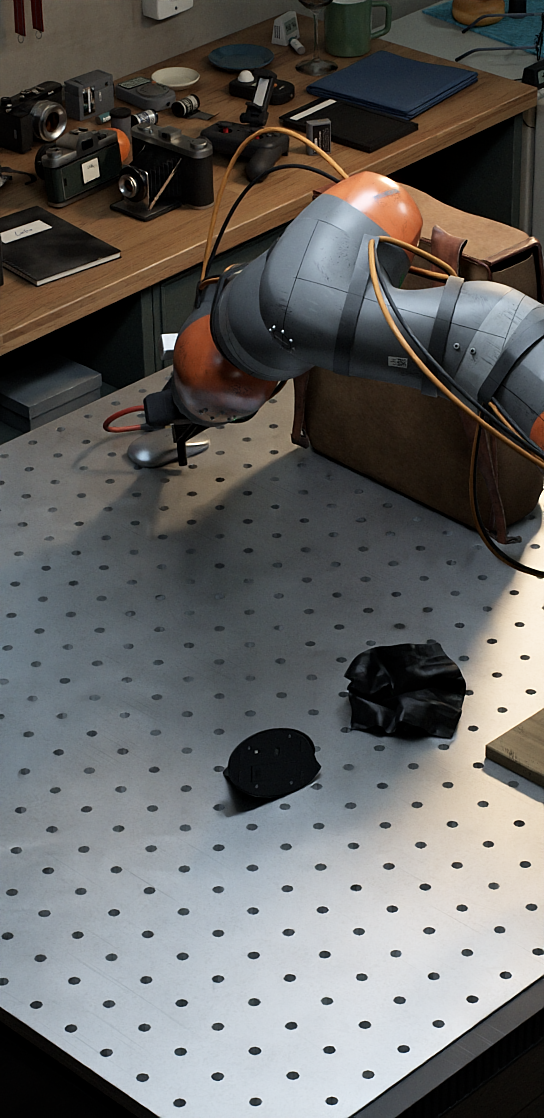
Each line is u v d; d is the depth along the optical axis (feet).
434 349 9.513
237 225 13.410
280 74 15.064
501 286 9.623
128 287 12.972
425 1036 8.866
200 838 9.771
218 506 11.751
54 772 10.122
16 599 11.135
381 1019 8.939
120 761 10.174
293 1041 8.855
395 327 9.150
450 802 9.929
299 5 15.964
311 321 9.576
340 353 9.602
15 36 14.387
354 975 9.126
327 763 10.144
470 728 10.342
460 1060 8.781
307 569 11.296
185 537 11.527
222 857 9.676
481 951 9.221
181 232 13.348
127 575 11.278
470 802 9.928
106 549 11.454
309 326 9.583
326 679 10.612
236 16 15.597
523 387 9.418
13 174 13.970
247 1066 8.758
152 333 13.314
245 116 14.091
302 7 15.990
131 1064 8.774
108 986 9.098
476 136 15.148
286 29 15.396
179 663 10.722
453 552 11.392
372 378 9.717
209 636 10.881
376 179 9.788
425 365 9.547
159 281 13.122
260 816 9.876
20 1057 9.133
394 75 14.926
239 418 11.621
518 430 9.384
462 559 11.344
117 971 9.162
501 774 10.070
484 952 9.216
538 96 15.208
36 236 13.249
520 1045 8.977
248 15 15.669
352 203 9.687
